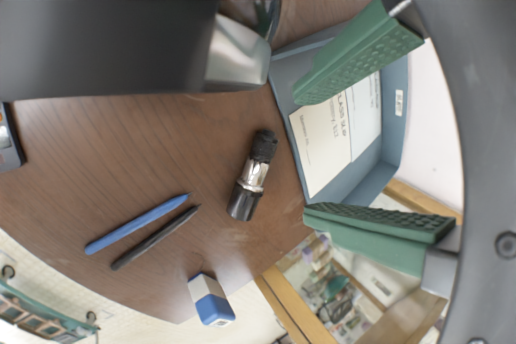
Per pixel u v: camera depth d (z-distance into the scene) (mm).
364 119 282
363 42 52
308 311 267
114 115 140
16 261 676
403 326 243
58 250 151
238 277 304
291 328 256
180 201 187
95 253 173
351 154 300
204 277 246
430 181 297
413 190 331
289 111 209
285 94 198
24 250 694
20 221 122
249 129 201
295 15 171
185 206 202
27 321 648
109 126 141
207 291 224
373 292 796
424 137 273
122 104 139
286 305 292
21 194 117
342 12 193
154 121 157
